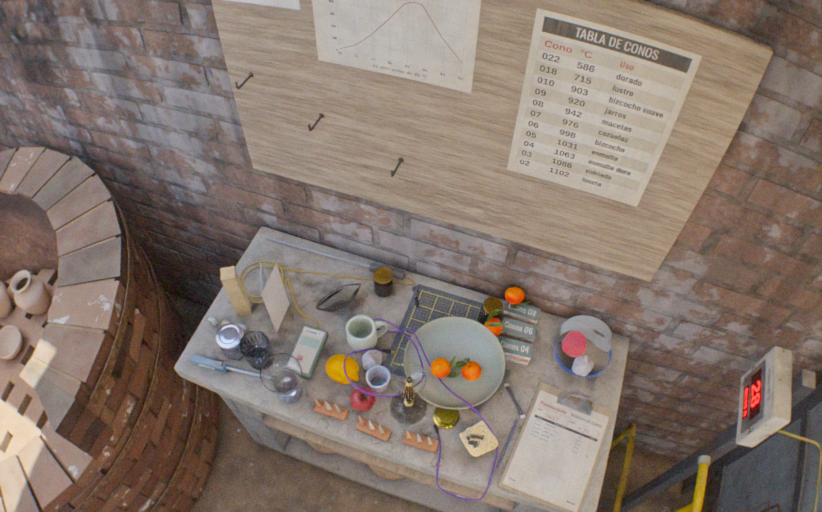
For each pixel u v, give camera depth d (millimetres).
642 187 1115
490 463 1356
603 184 1149
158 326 1714
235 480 2103
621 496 1803
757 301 1272
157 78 1401
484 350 1502
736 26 790
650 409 1894
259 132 1400
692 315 1411
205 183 1728
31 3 1285
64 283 1418
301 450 2148
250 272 1683
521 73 1010
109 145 1750
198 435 2006
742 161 991
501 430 1410
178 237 2100
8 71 1612
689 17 803
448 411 1428
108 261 1468
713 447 1244
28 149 1761
